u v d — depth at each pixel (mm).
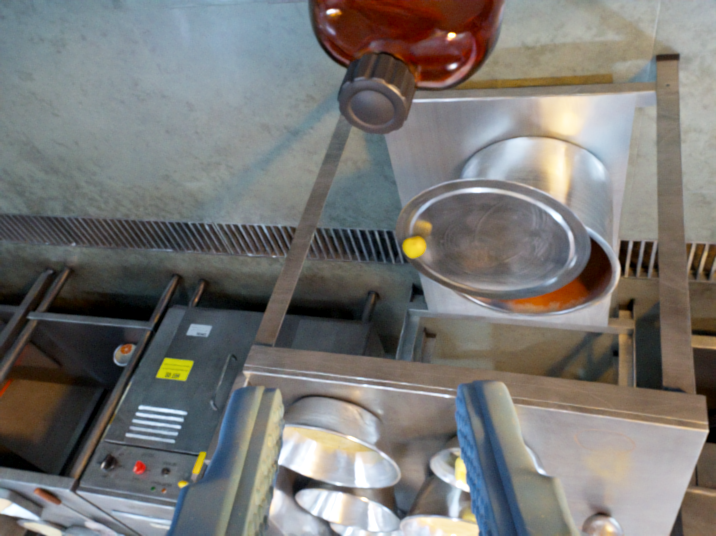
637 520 1202
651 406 928
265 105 1789
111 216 2411
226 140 1938
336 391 1083
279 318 1202
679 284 1071
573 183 1417
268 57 1657
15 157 2258
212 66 1725
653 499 1112
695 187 1673
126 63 1792
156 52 1735
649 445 965
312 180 1988
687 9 1328
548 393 969
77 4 1676
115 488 2080
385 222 2065
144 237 2487
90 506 2229
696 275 1943
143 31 1690
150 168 2131
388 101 282
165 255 2542
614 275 1441
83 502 2202
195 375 2275
